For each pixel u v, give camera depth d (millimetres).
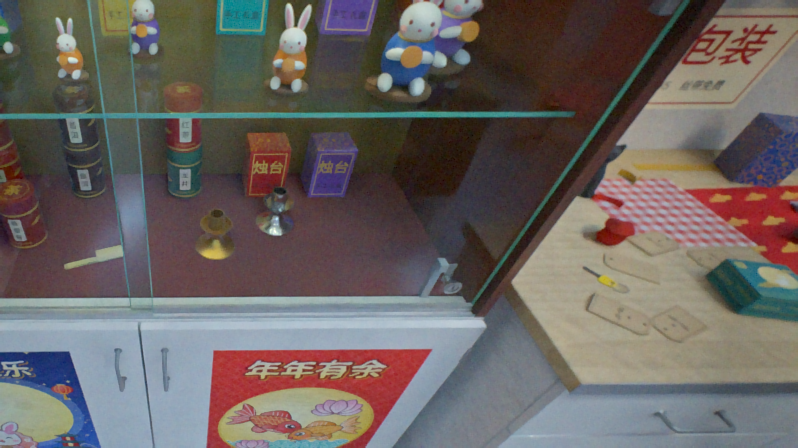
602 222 865
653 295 734
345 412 985
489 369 824
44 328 766
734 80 940
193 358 829
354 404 959
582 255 801
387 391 921
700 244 820
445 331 775
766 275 704
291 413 986
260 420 1009
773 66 924
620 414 719
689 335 674
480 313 768
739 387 631
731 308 715
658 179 965
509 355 773
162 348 802
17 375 865
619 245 819
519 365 750
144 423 1016
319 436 1071
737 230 848
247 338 785
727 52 900
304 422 1018
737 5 843
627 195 925
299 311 782
